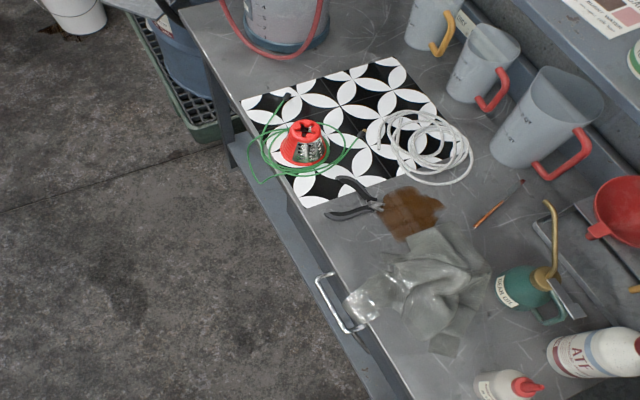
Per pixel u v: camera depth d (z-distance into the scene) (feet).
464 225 3.232
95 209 6.188
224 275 5.909
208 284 5.843
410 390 2.725
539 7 2.290
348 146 3.452
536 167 3.321
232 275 5.916
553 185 3.430
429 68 3.861
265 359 5.490
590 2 2.322
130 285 5.769
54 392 5.179
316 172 3.334
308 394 5.352
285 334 5.634
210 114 6.431
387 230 3.174
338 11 4.087
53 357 5.340
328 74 3.757
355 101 3.646
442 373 2.780
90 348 5.410
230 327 5.626
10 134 6.610
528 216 3.299
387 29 4.030
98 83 7.115
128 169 6.490
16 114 6.766
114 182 6.385
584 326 2.969
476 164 3.466
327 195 3.257
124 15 7.780
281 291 5.867
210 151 6.712
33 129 6.673
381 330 2.869
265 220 6.288
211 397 5.267
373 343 3.149
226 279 5.887
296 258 5.300
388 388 4.746
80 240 5.983
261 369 5.437
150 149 6.658
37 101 6.892
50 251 5.892
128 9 4.326
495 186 3.392
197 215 6.251
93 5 7.074
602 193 2.827
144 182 6.417
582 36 2.219
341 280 3.000
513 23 3.547
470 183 3.388
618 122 3.133
